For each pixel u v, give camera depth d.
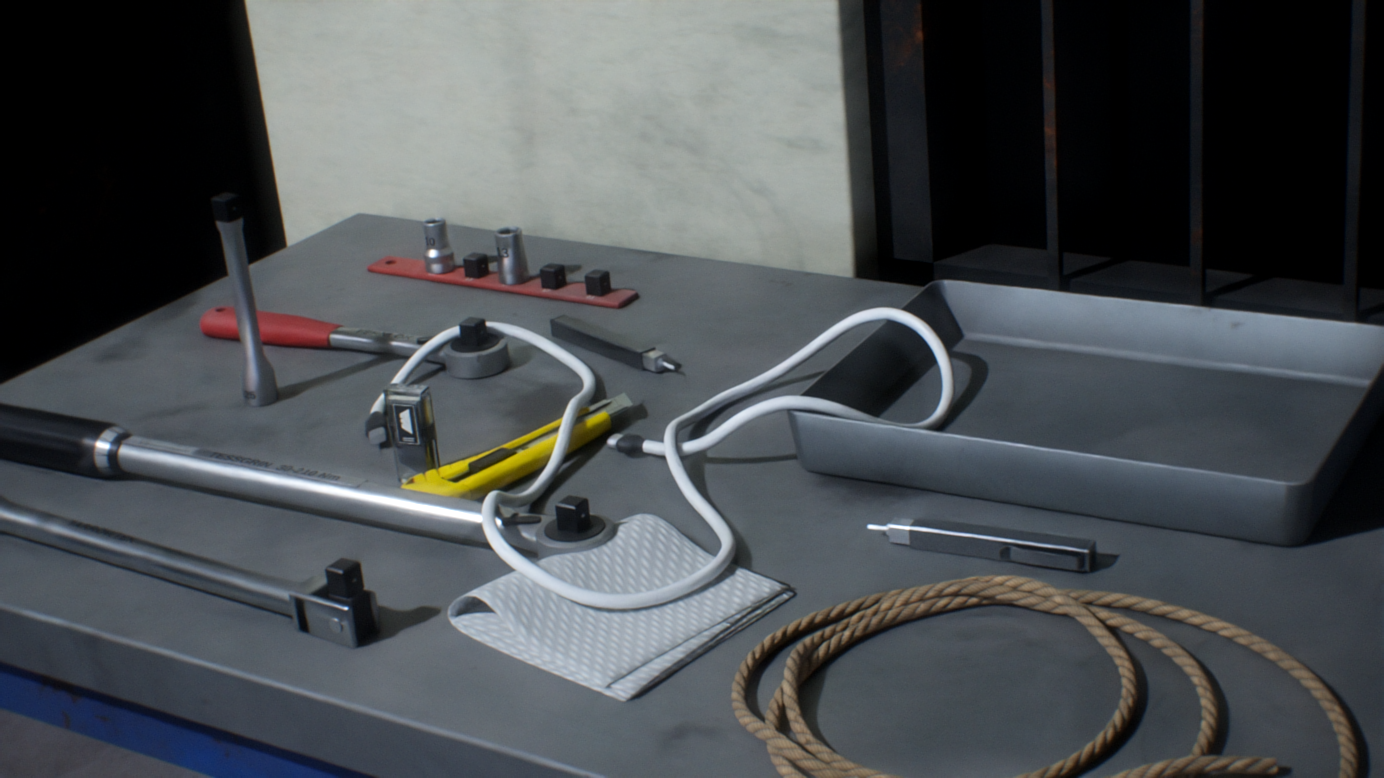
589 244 1.636
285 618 1.127
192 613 1.141
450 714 1.025
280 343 1.486
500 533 1.119
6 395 1.452
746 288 1.520
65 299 2.777
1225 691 0.986
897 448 1.193
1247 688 0.986
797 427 1.221
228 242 1.356
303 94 1.772
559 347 1.417
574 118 1.630
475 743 1.002
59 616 1.151
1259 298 1.434
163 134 2.881
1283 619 1.040
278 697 1.068
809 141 1.525
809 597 1.100
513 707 1.026
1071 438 1.238
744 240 1.588
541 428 1.292
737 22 1.520
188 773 2.585
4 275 2.689
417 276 1.594
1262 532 1.105
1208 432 1.230
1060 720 0.975
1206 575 1.086
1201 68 1.376
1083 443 1.231
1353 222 1.361
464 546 1.186
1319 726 0.953
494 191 1.701
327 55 1.741
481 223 1.721
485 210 1.713
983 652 1.036
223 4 2.940
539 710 1.021
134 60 2.819
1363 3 1.305
